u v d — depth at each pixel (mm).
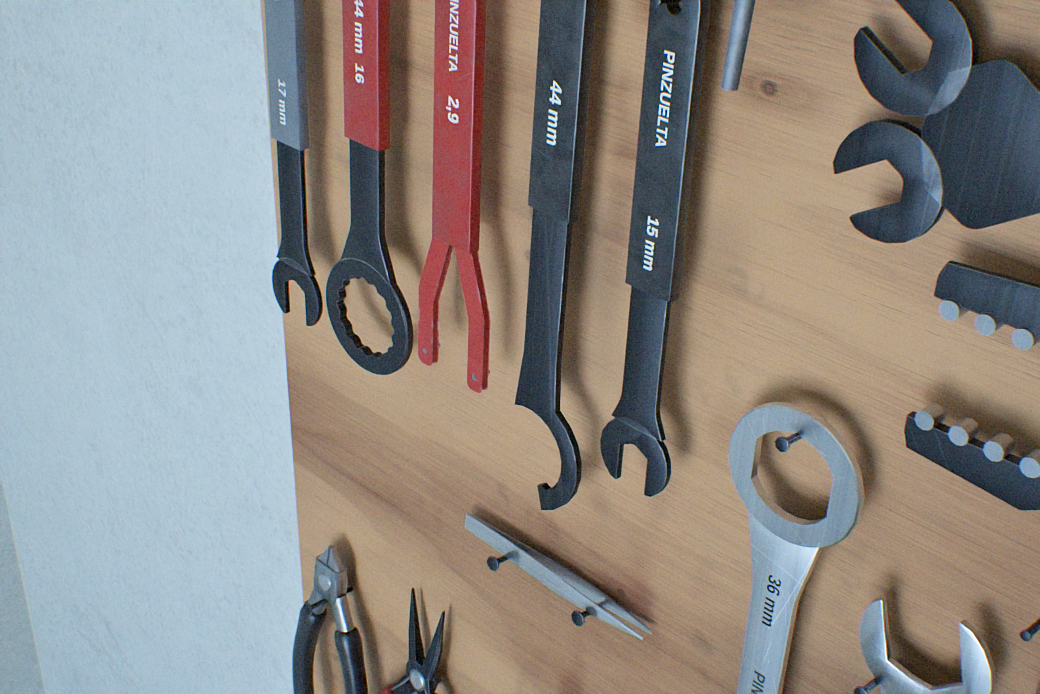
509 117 618
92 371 1068
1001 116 437
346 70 646
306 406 830
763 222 540
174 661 1164
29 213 1044
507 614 762
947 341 502
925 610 554
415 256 703
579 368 647
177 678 1173
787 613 580
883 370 526
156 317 962
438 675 836
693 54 507
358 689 864
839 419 550
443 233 634
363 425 794
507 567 745
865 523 560
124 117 893
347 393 793
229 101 802
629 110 568
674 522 639
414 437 762
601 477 664
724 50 524
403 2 640
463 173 611
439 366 722
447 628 810
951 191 458
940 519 533
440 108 607
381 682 889
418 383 741
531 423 686
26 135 1000
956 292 468
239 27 769
